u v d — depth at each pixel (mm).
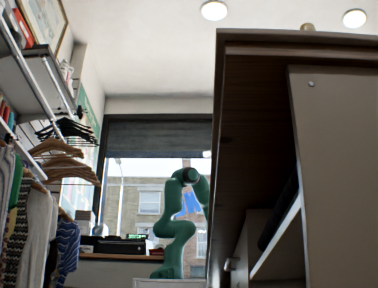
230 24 3271
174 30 3352
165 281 2076
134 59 3696
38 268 1491
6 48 1838
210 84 4023
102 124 4109
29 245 1538
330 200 465
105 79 3971
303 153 495
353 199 464
